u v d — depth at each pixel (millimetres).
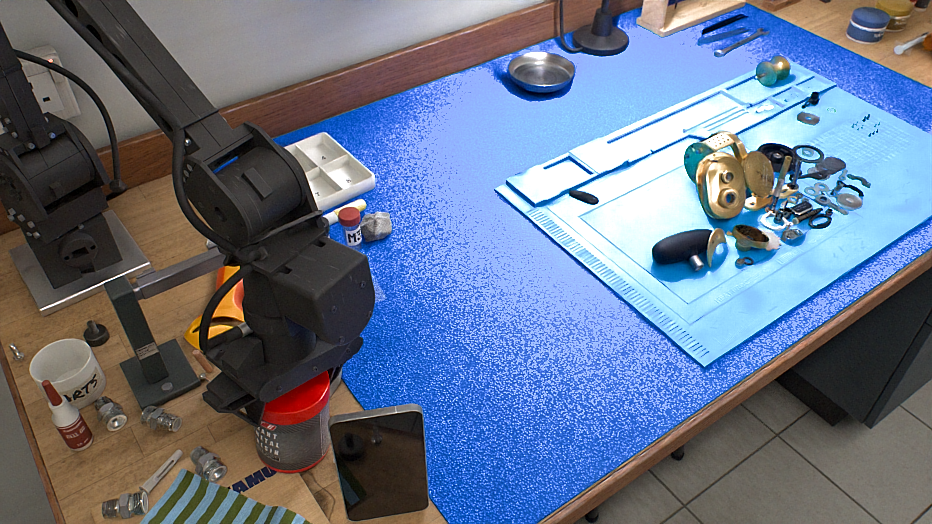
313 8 1122
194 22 1030
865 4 1529
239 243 604
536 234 1023
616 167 1113
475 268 976
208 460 745
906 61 1366
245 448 781
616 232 1021
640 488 1644
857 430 1753
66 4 593
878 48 1400
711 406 827
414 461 676
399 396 831
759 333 900
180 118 583
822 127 1203
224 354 671
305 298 589
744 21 1469
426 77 1295
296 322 632
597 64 1348
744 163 1041
